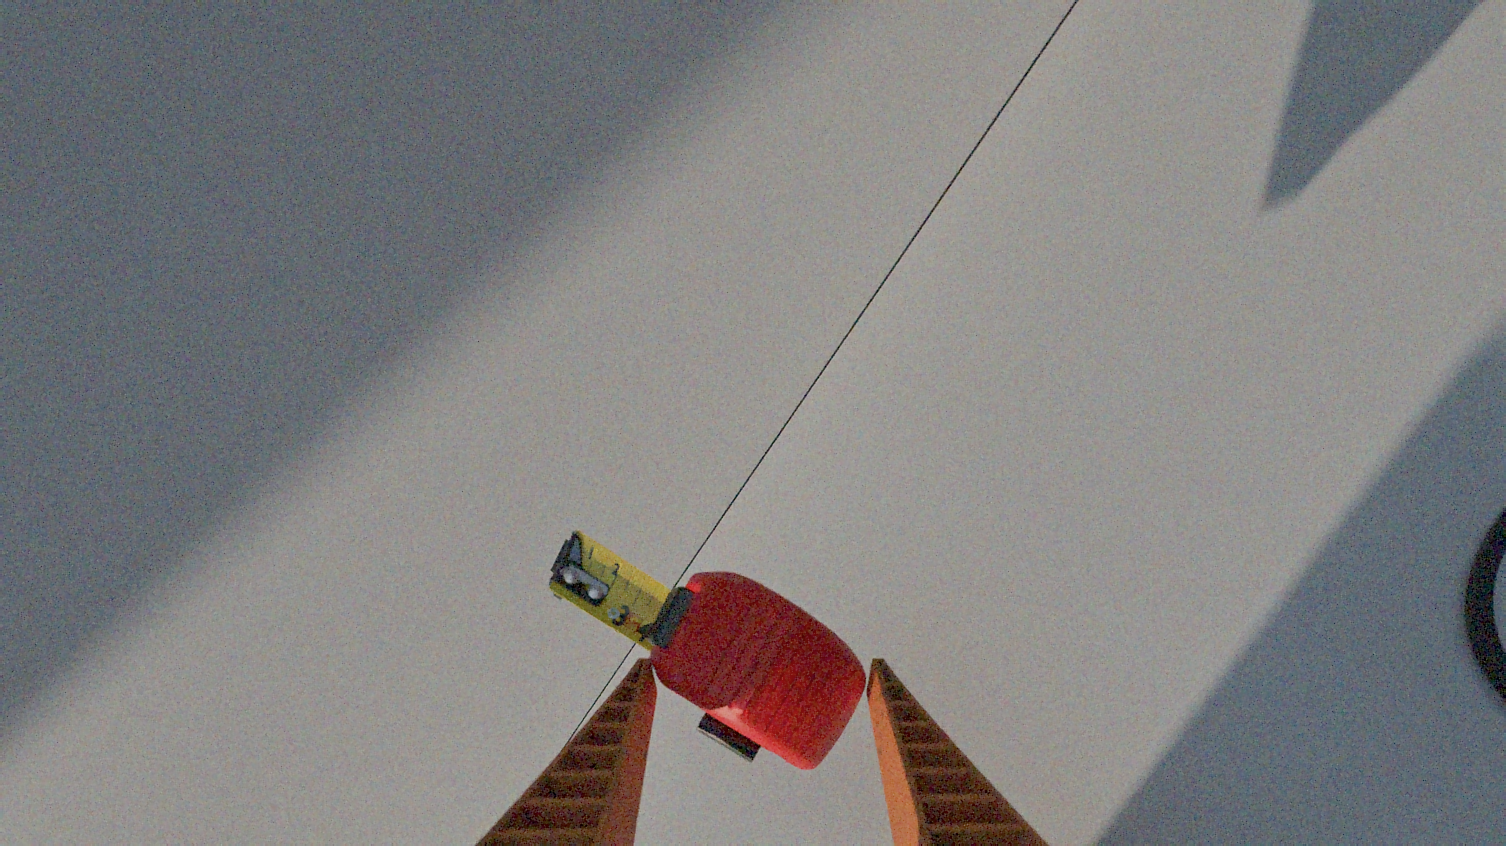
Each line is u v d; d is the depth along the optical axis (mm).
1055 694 251
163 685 346
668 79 246
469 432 313
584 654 464
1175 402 234
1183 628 223
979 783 135
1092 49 275
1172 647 224
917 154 303
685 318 315
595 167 256
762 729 157
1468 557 176
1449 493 180
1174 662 223
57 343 230
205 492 285
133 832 413
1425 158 193
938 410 308
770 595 150
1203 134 238
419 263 256
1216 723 212
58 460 255
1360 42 208
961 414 299
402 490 321
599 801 126
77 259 217
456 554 360
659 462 370
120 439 258
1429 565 181
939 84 285
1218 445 222
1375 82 204
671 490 388
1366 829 184
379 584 354
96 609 303
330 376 272
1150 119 253
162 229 220
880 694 161
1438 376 185
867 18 257
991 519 281
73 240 213
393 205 240
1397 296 193
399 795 496
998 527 278
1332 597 195
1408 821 178
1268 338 216
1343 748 189
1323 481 200
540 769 547
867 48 264
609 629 455
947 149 307
